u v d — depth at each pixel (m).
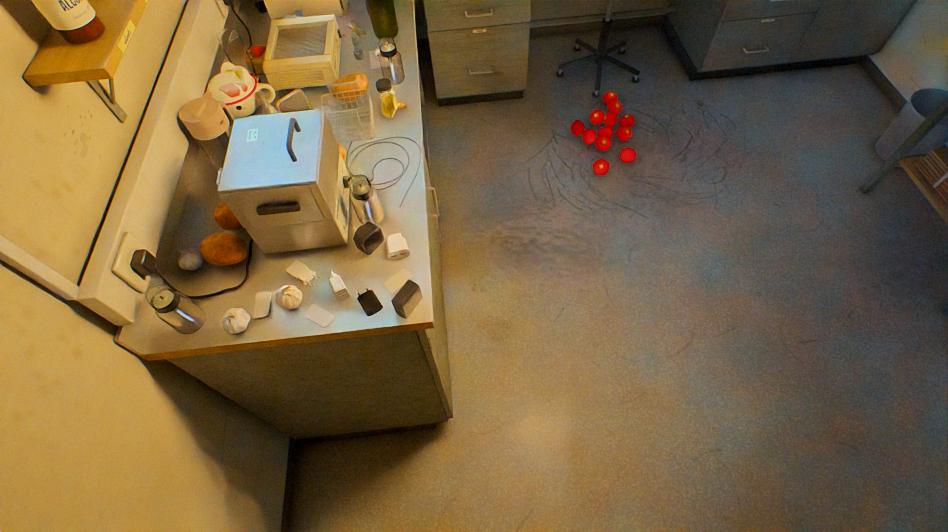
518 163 2.335
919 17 2.270
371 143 1.226
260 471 1.397
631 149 2.275
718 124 2.425
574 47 2.780
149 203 0.958
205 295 1.000
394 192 1.137
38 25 0.798
